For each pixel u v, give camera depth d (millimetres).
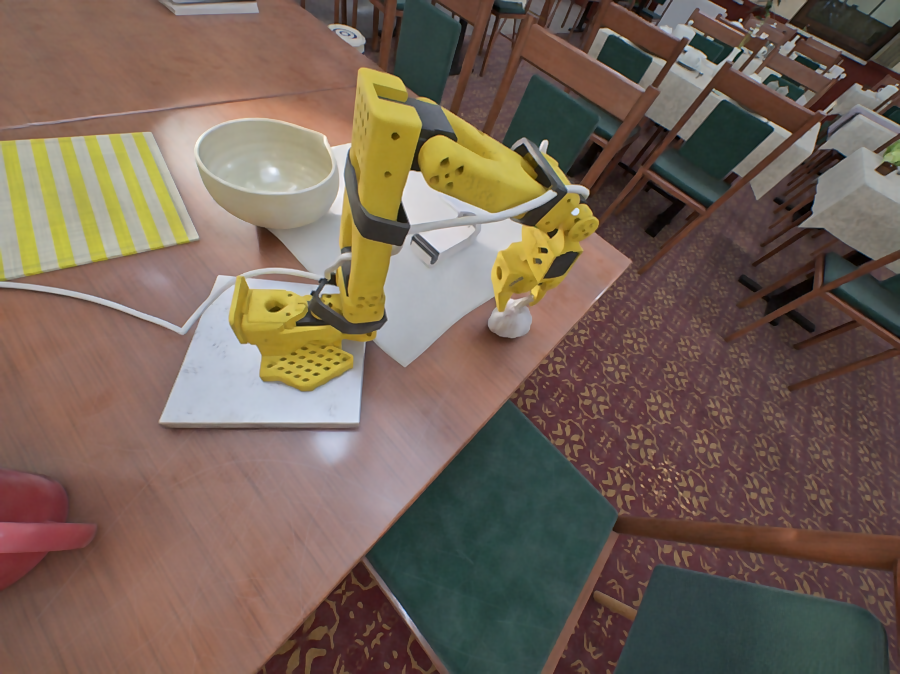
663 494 1183
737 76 1243
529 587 522
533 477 619
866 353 2055
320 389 319
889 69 4309
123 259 358
